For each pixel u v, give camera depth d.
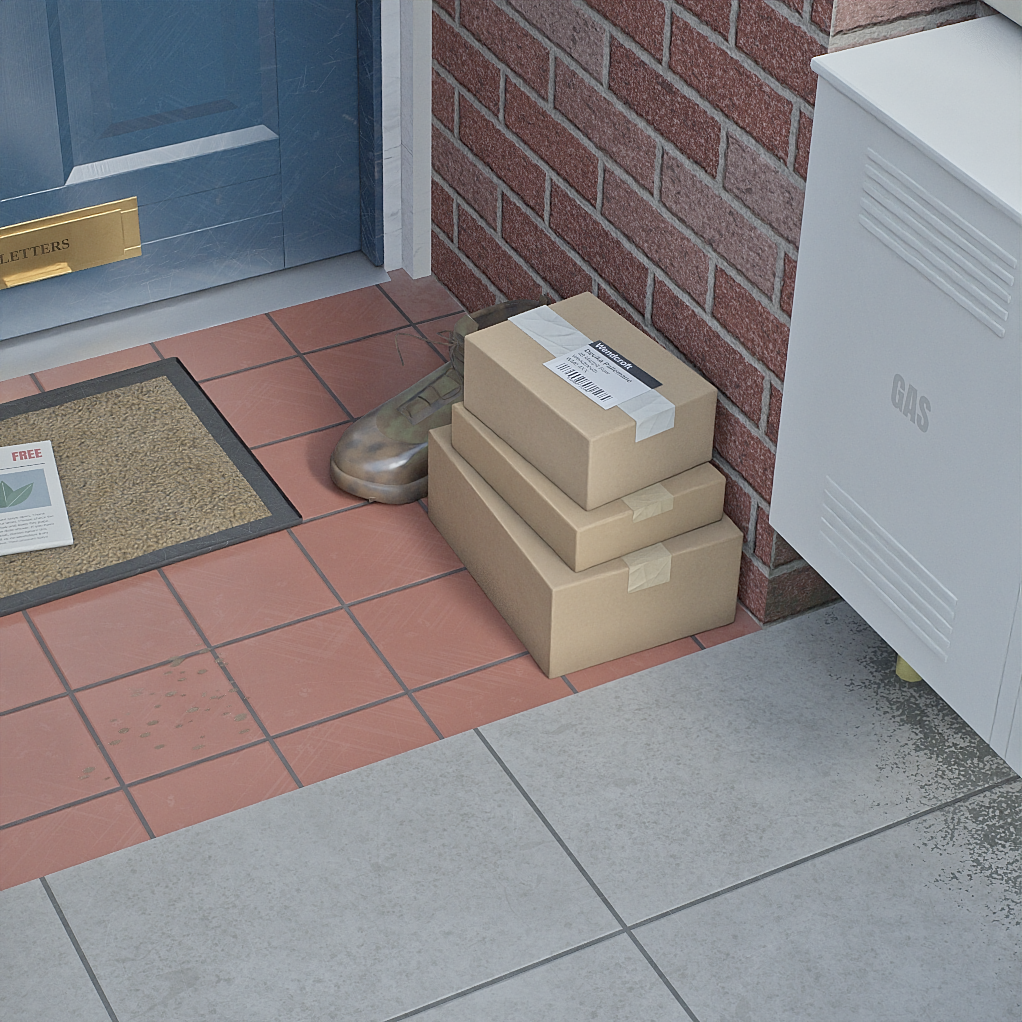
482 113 2.782
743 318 2.369
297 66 2.875
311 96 2.908
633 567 2.399
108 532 2.597
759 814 2.293
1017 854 2.259
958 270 1.925
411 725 2.382
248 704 2.401
